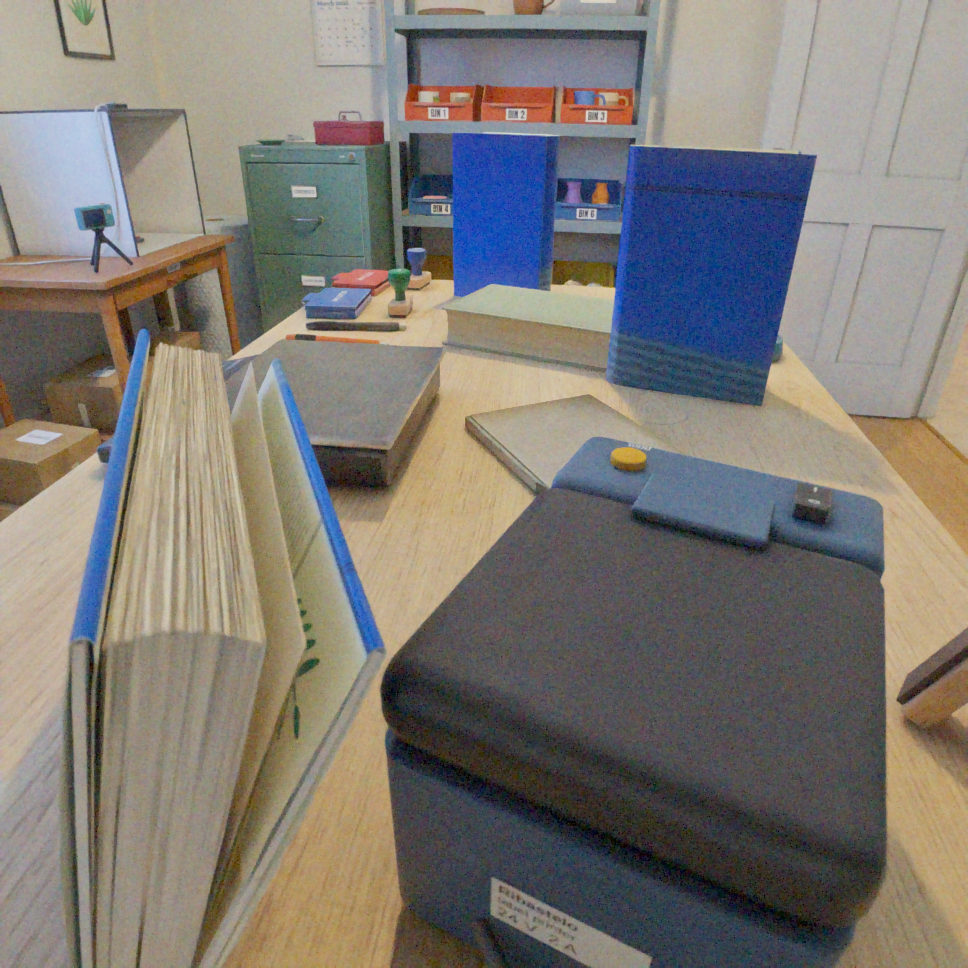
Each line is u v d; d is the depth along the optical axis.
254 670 0.162
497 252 0.996
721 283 0.646
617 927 0.181
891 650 0.372
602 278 2.956
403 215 2.624
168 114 2.163
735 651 0.191
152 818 0.172
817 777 0.154
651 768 0.157
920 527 0.487
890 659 0.366
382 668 0.356
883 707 0.177
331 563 0.207
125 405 0.245
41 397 2.289
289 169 2.334
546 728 0.168
